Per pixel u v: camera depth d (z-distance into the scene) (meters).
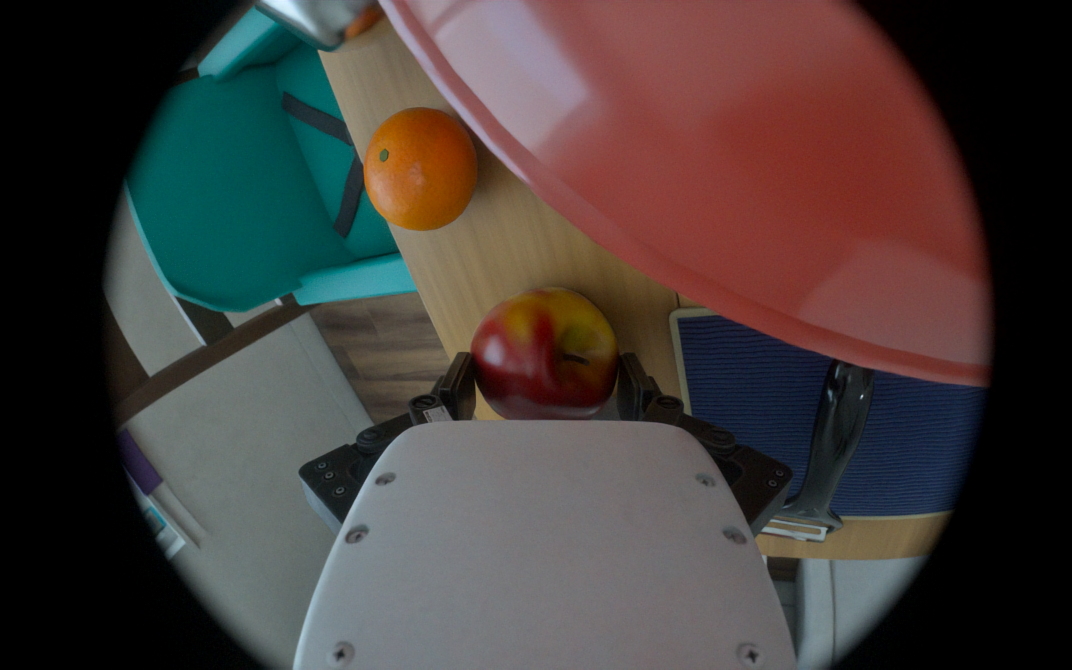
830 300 0.058
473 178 0.180
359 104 0.209
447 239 0.234
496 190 0.206
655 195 0.059
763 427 0.215
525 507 0.085
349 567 0.071
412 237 0.243
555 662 0.053
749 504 0.108
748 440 0.223
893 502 0.205
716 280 0.067
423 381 1.561
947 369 0.059
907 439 0.184
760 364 0.197
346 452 0.130
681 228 0.062
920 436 0.180
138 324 1.063
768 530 0.242
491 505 0.086
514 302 0.182
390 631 0.058
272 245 0.461
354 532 0.082
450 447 0.109
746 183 0.050
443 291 0.256
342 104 0.213
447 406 0.156
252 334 0.523
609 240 0.072
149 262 1.101
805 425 0.204
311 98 0.437
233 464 1.307
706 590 0.066
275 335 1.504
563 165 0.066
